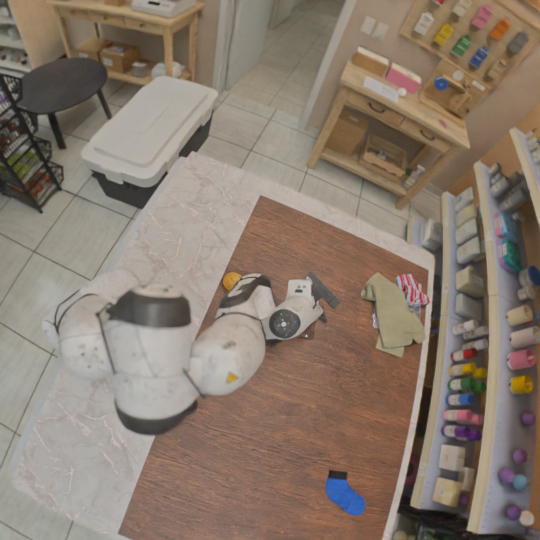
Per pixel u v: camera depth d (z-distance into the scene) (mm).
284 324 648
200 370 384
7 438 1136
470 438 1081
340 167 2461
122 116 1623
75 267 1613
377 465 890
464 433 1051
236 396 899
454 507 1037
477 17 1235
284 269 1123
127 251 1011
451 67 1509
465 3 1198
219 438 833
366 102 1694
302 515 777
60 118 2047
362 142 2383
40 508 1042
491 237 1306
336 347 1041
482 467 830
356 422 942
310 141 2518
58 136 1819
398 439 944
